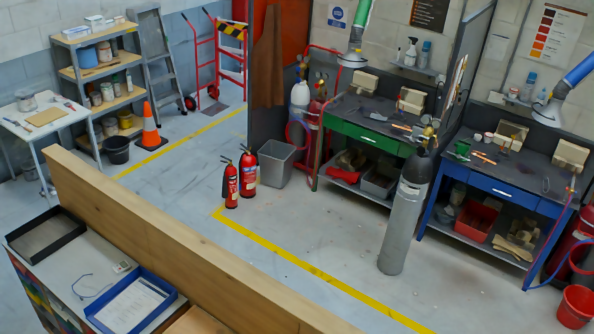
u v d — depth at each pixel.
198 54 5.556
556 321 3.089
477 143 3.385
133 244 2.154
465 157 3.158
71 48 3.656
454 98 2.908
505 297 3.264
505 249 3.365
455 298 3.237
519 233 3.405
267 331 1.764
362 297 3.201
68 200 2.428
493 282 3.386
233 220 3.798
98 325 1.897
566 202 2.822
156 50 4.712
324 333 1.518
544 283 3.239
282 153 4.270
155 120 4.930
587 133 3.097
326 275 3.355
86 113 3.686
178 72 5.388
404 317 3.072
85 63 4.033
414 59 3.584
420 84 3.733
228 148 4.724
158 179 4.199
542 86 3.147
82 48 3.978
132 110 4.964
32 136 3.340
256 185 4.225
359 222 3.883
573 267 3.099
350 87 3.870
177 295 2.046
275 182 4.164
